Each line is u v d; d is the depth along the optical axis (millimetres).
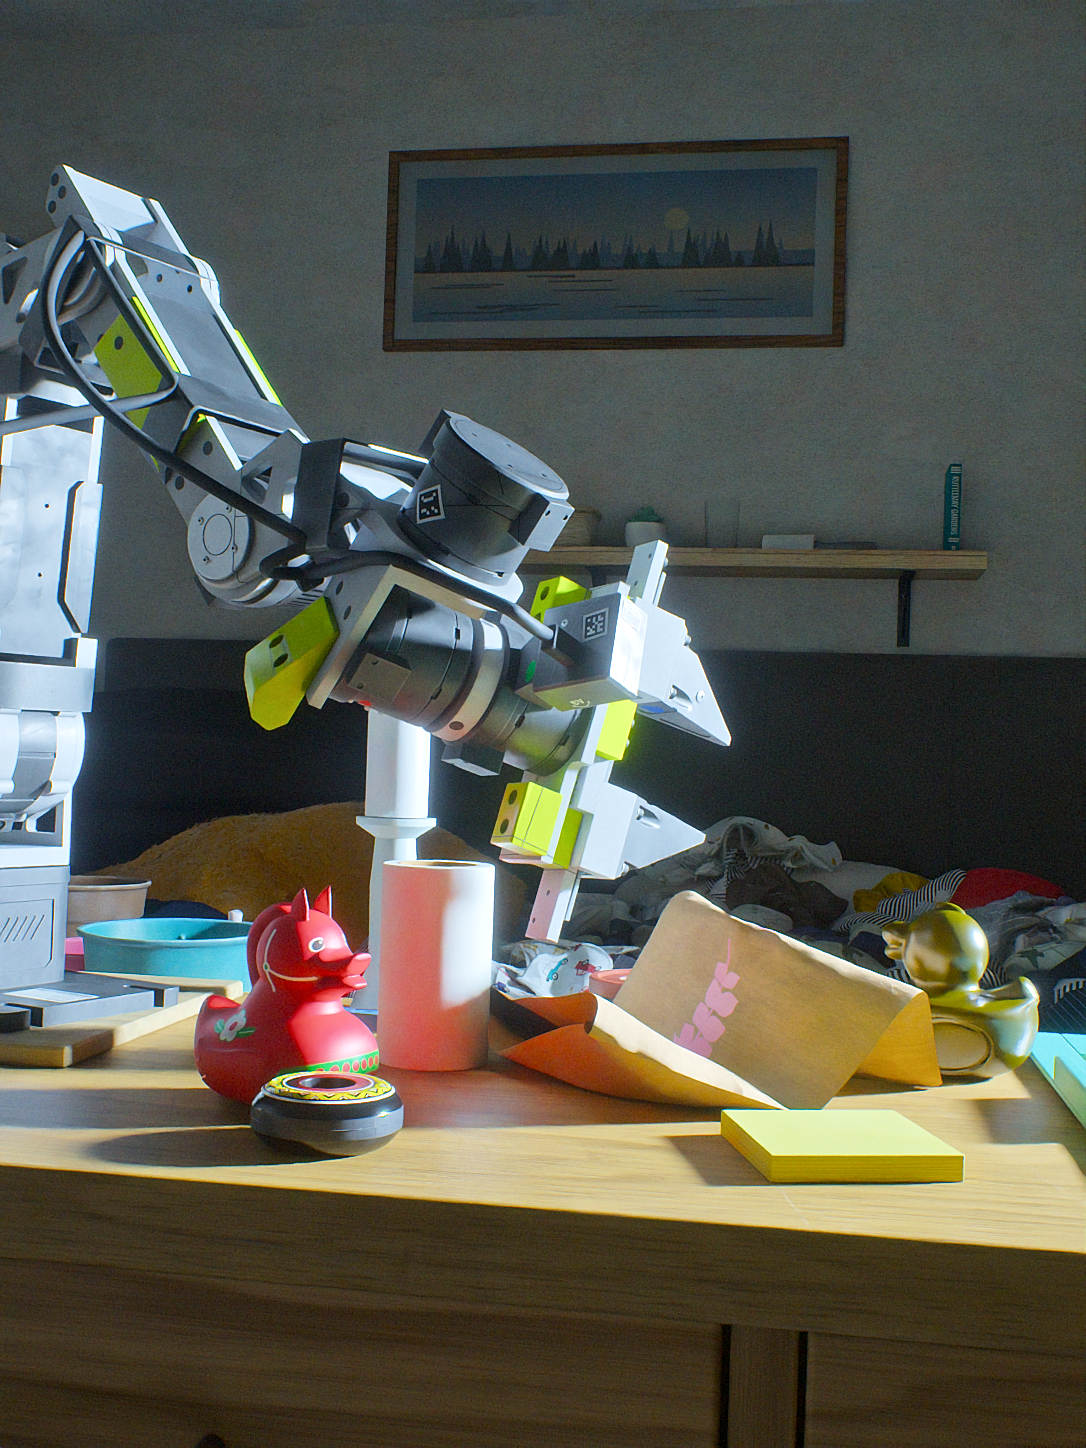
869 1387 547
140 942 1271
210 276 843
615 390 3249
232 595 732
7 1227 580
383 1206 557
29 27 3421
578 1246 545
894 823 3034
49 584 871
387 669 678
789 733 3071
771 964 757
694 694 788
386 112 3344
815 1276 531
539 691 683
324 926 682
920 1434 544
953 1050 793
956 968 803
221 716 2933
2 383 837
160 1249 570
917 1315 525
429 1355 573
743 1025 754
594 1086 733
